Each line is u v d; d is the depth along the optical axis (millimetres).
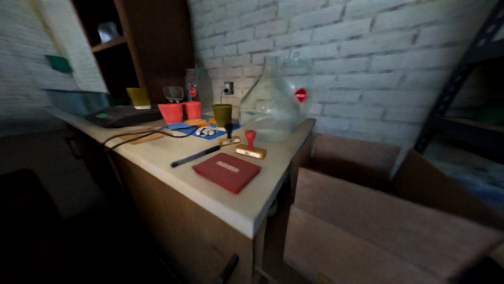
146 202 691
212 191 240
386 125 731
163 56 1005
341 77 769
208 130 507
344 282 280
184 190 269
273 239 422
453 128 494
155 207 633
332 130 874
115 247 965
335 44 742
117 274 834
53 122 3397
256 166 293
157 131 512
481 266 368
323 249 285
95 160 992
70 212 1236
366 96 737
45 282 611
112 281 808
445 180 228
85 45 2642
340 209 236
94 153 925
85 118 696
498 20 487
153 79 976
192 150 396
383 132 746
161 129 591
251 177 264
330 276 295
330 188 232
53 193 1455
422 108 654
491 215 170
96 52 1173
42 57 3162
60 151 2354
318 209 262
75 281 680
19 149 2433
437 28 572
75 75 3448
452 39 564
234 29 1018
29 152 2326
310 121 770
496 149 377
